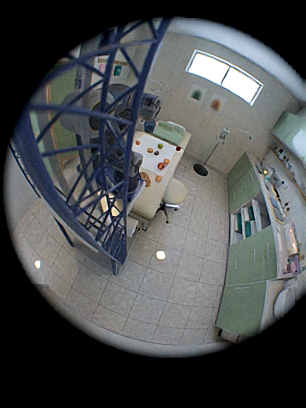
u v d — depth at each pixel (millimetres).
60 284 564
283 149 1552
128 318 643
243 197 1731
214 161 2651
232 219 1837
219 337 581
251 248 1081
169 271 1156
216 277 1233
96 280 809
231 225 1745
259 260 871
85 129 110
